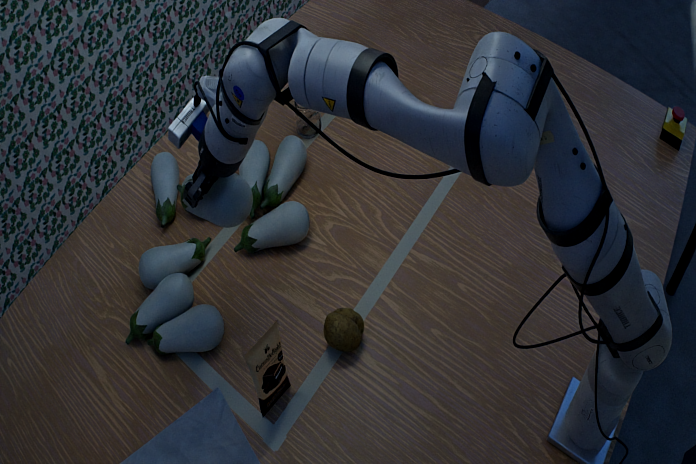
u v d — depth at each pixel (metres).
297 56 0.625
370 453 1.000
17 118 1.057
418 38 1.675
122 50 1.257
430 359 1.099
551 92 0.526
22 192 1.134
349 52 0.597
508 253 1.229
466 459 0.984
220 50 1.557
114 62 1.249
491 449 0.990
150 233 1.300
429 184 1.347
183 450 1.008
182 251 1.195
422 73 1.579
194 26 1.435
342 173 1.377
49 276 1.241
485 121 0.494
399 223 1.286
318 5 1.798
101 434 1.023
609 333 0.743
